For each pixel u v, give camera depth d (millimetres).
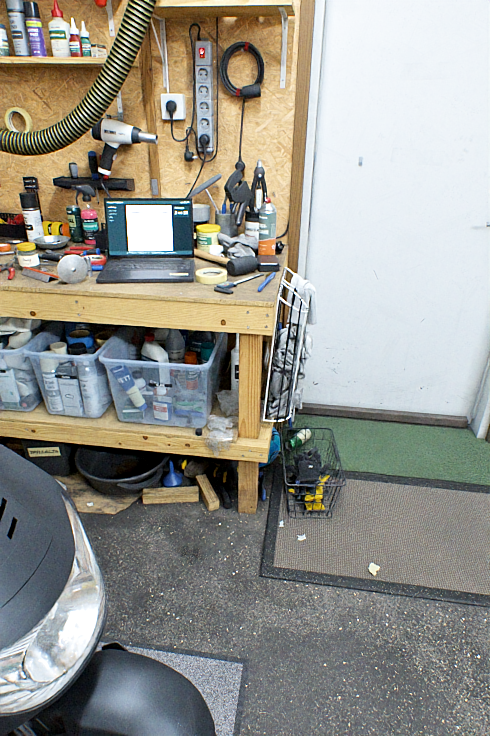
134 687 879
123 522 1848
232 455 1705
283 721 1255
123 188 1987
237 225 1794
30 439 1976
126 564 1678
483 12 1659
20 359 1804
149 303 1466
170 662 1383
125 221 1687
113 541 1767
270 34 1668
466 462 2174
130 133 1754
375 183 1964
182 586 1603
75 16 1728
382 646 1432
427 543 1767
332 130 1895
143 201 1679
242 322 1451
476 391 2344
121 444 1756
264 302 1407
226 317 1451
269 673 1360
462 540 1782
